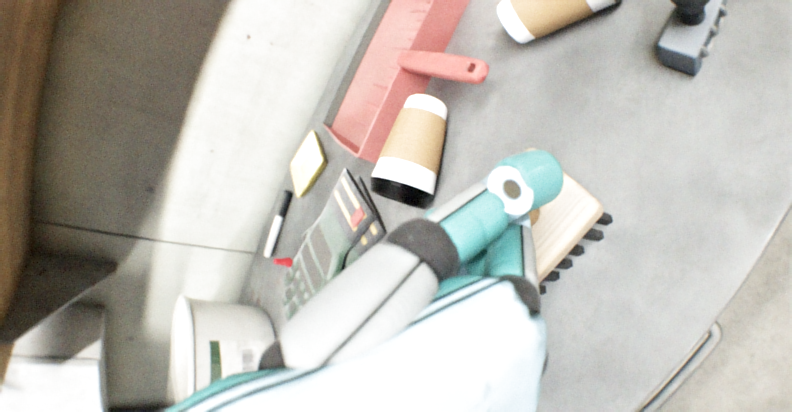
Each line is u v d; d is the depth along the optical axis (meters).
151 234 0.519
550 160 0.107
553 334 0.227
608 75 0.228
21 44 0.216
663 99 0.196
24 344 0.348
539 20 0.242
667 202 0.187
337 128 0.500
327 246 0.429
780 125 0.137
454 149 0.332
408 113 0.311
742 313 0.615
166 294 0.595
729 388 0.592
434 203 0.338
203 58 0.434
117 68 0.364
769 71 0.142
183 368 0.535
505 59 0.304
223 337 0.466
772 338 0.546
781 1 0.134
